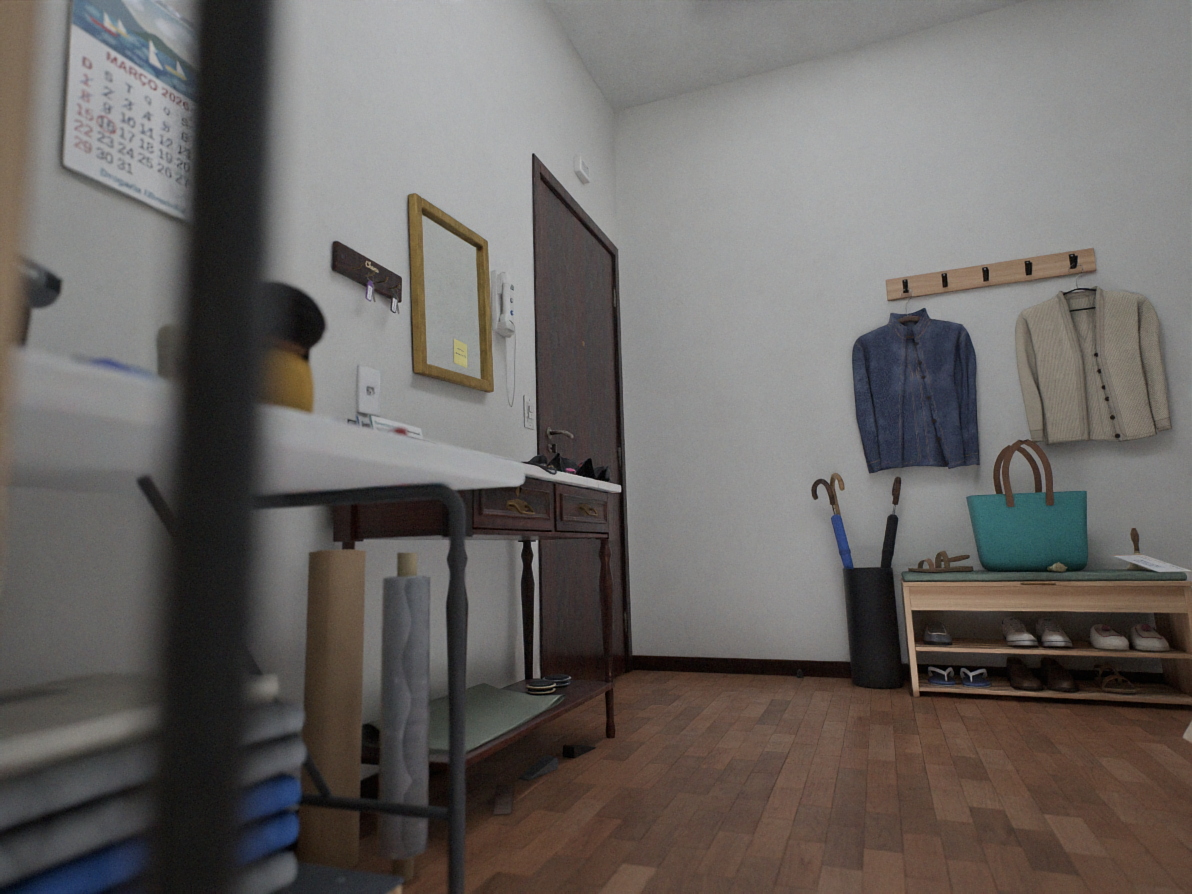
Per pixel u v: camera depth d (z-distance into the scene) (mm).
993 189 3277
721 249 3703
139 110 1314
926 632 2914
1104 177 3127
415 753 1352
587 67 3660
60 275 1170
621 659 3457
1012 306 3189
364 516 1642
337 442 821
